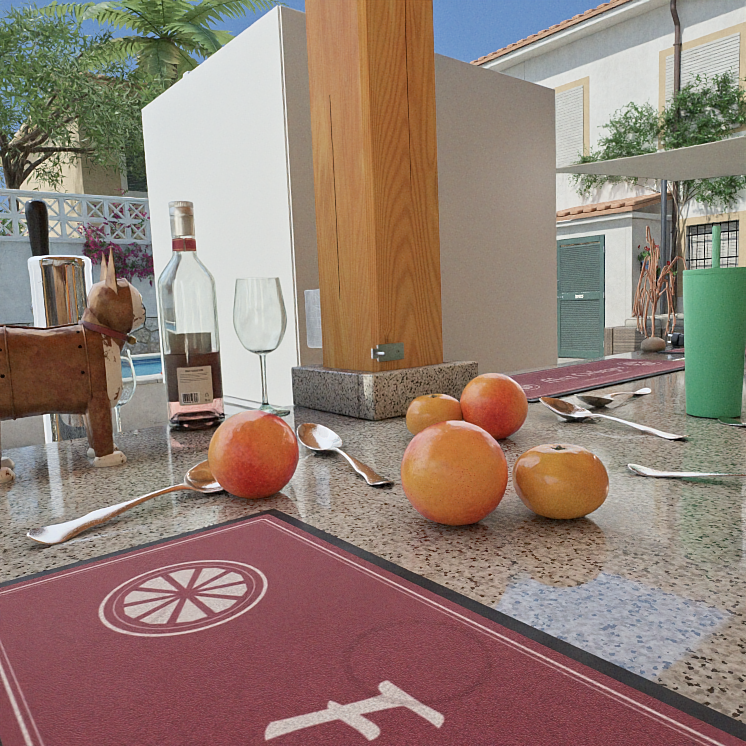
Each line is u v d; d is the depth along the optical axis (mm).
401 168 878
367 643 284
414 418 693
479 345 2112
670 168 6666
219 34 13467
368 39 829
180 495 537
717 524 420
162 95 2162
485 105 2059
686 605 315
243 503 508
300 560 379
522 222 2218
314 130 929
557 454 432
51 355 621
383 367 880
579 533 415
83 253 8920
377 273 863
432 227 922
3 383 598
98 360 642
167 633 300
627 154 10526
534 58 11886
